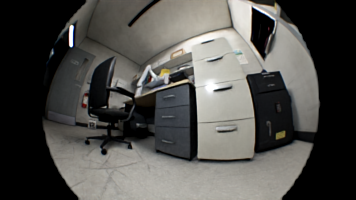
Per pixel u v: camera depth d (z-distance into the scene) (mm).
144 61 2787
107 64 518
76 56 582
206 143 558
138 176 295
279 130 311
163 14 1073
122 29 1191
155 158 600
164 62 1726
